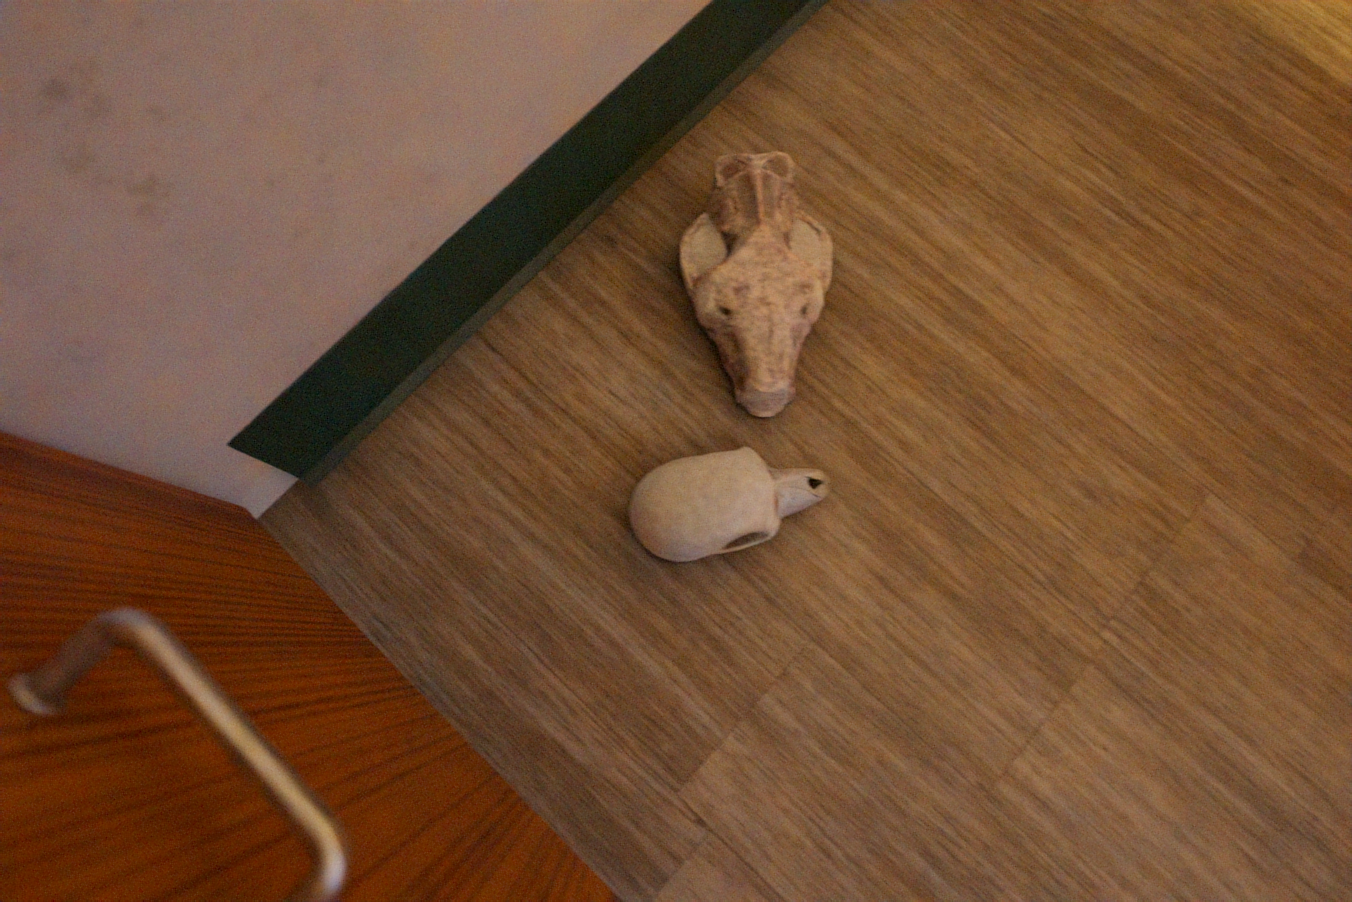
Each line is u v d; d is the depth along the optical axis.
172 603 0.316
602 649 0.548
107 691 0.235
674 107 0.618
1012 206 0.624
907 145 0.638
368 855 0.275
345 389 0.538
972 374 0.592
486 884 0.331
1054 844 0.515
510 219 0.548
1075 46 0.659
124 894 0.178
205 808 0.226
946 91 0.650
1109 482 0.571
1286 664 0.539
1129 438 0.578
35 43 0.250
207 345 0.408
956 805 0.521
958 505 0.569
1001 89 0.650
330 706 0.357
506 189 0.519
